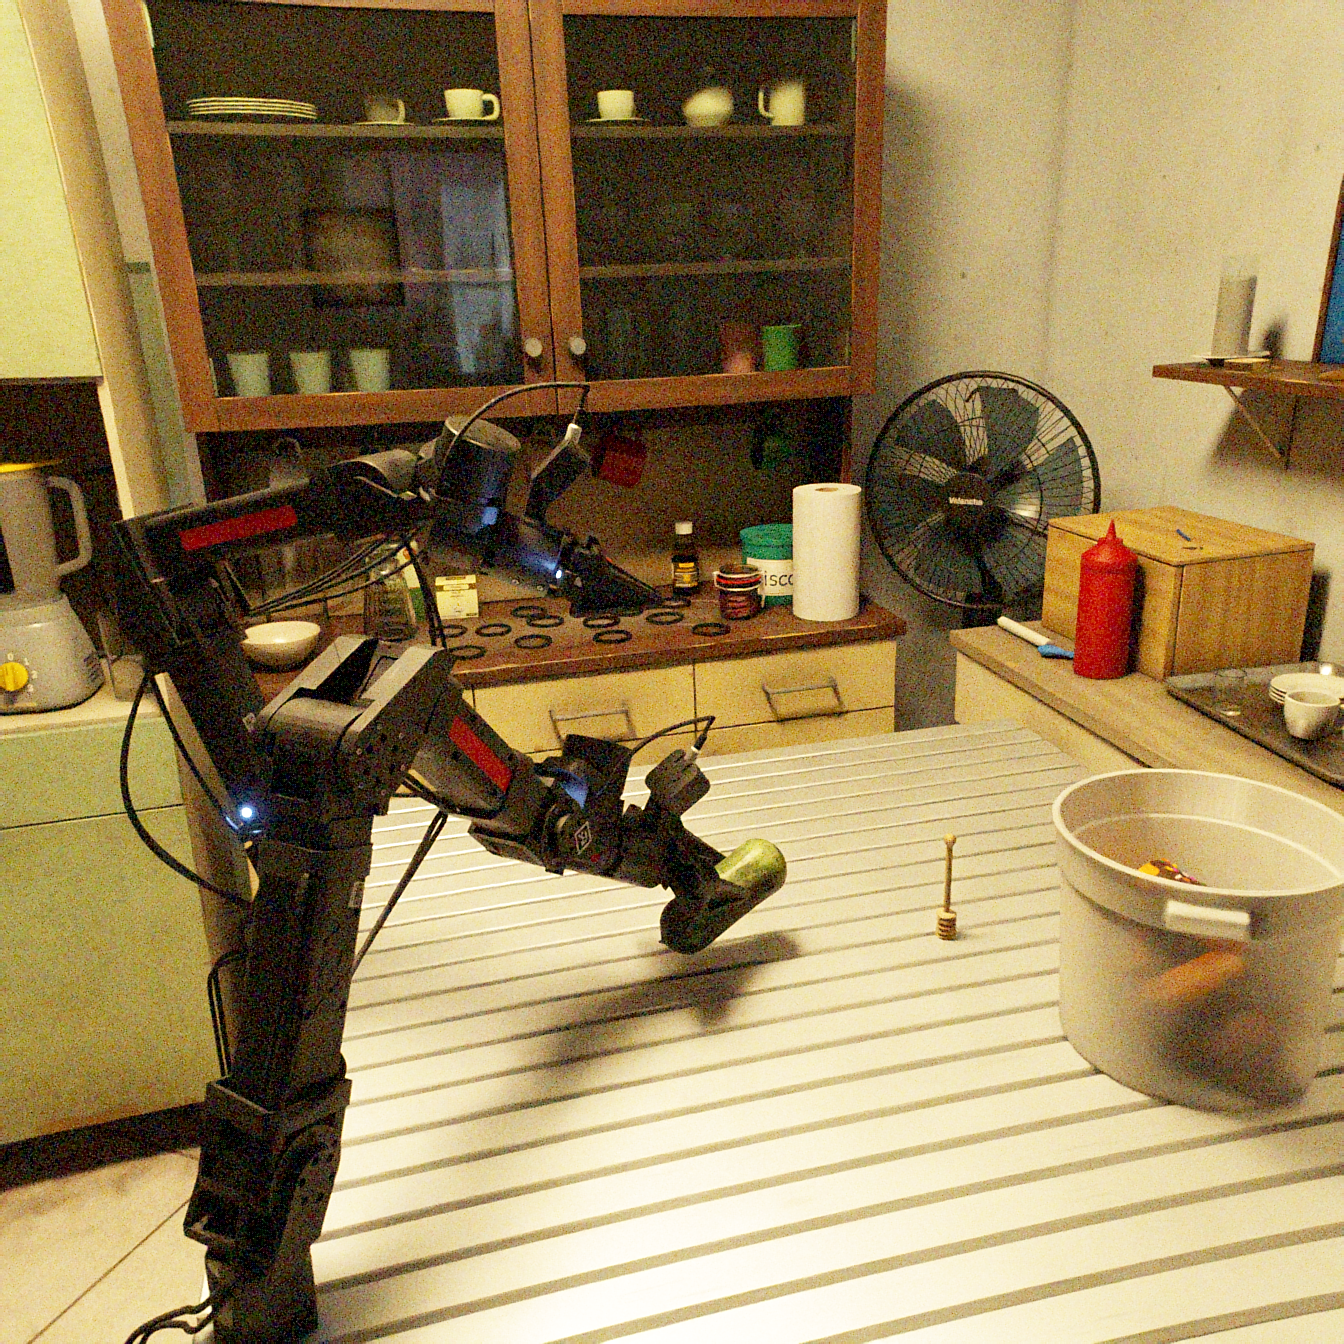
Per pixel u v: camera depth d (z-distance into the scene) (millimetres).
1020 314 2587
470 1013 1134
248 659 2144
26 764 1949
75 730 1951
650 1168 936
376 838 1480
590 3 1918
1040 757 1647
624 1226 883
